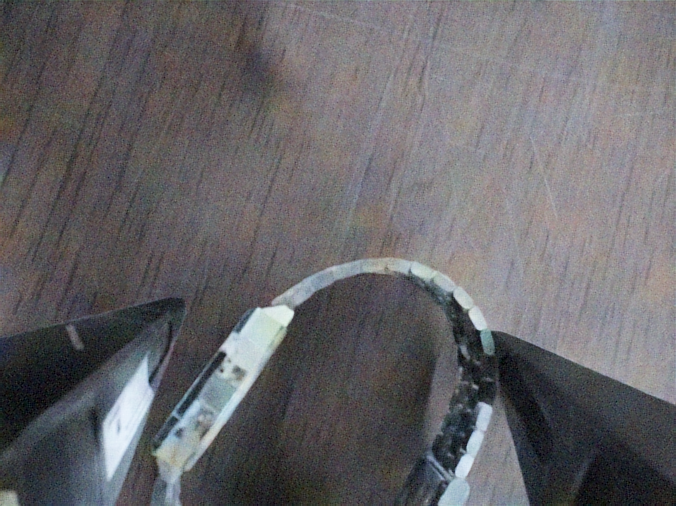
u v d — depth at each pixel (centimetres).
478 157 12.6
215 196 12.4
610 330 11.9
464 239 12.3
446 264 12.2
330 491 11.3
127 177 12.5
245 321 8.6
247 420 11.5
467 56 13.1
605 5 13.4
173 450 8.3
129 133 12.7
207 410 8.2
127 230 12.3
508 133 12.8
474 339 10.6
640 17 13.3
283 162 12.6
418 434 11.5
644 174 12.6
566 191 12.5
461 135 12.7
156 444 8.3
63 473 5.7
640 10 13.4
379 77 13.0
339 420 11.5
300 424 11.5
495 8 13.4
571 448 7.3
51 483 5.4
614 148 12.7
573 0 13.4
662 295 12.1
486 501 11.2
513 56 13.1
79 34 13.2
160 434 8.4
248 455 11.4
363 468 11.3
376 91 12.9
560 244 12.3
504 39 13.2
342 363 11.7
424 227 12.3
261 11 13.3
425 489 10.1
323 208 12.4
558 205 12.4
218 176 12.5
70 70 13.0
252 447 11.4
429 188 12.5
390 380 11.7
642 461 5.9
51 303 12.0
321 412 11.6
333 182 12.5
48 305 11.9
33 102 12.8
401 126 12.8
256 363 8.5
